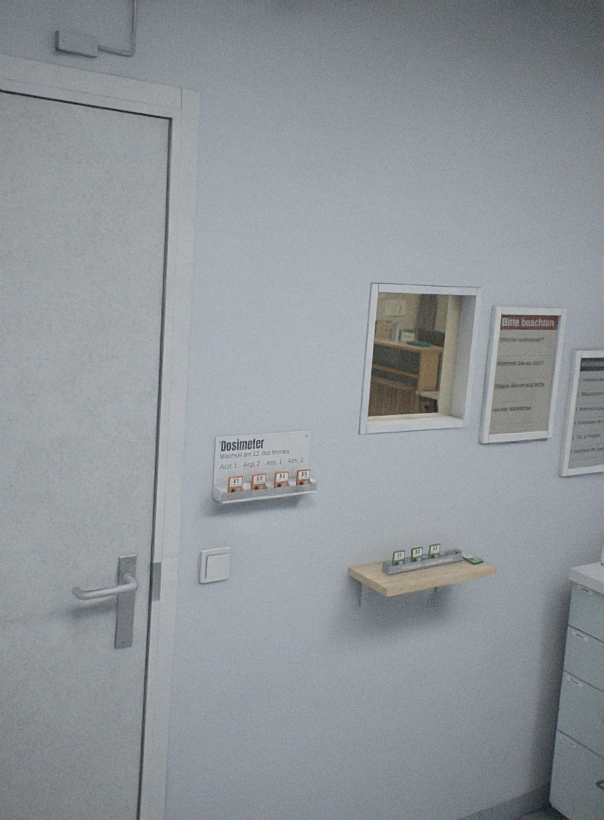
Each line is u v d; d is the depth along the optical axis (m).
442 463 2.554
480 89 2.389
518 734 2.954
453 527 2.624
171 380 2.022
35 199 1.798
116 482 2.001
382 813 2.659
